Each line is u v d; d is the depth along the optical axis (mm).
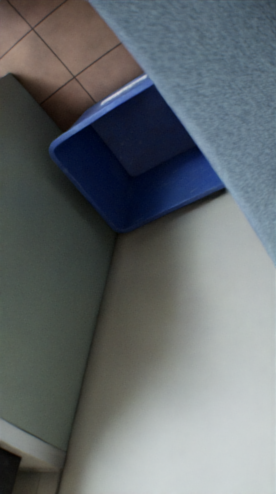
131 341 788
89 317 901
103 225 1132
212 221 911
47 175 995
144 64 208
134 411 642
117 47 966
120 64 998
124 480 538
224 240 830
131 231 1140
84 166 1017
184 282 817
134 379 701
